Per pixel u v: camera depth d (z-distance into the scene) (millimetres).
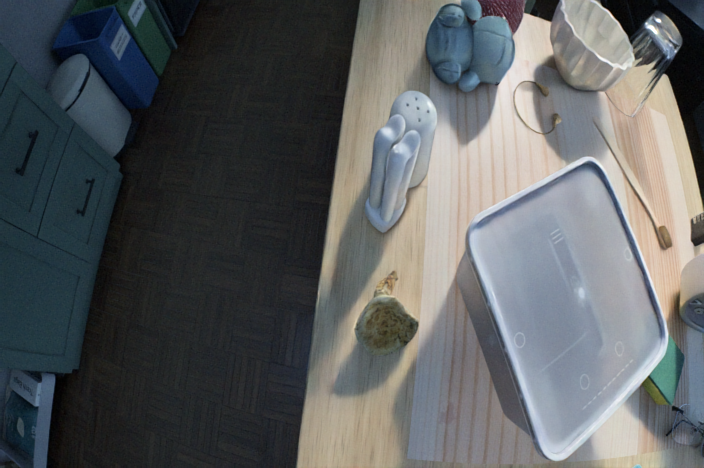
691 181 339
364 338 279
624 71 303
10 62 549
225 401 969
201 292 1064
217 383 984
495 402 278
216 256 1096
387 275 305
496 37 311
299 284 1066
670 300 294
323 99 1256
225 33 1383
